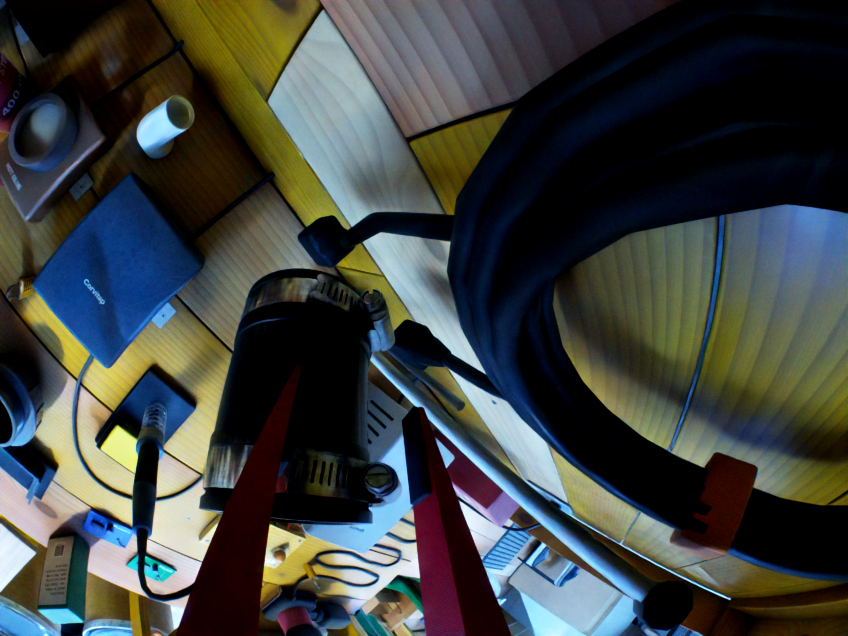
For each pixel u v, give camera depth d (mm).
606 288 124
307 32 120
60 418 222
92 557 237
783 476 81
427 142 136
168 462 324
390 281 312
